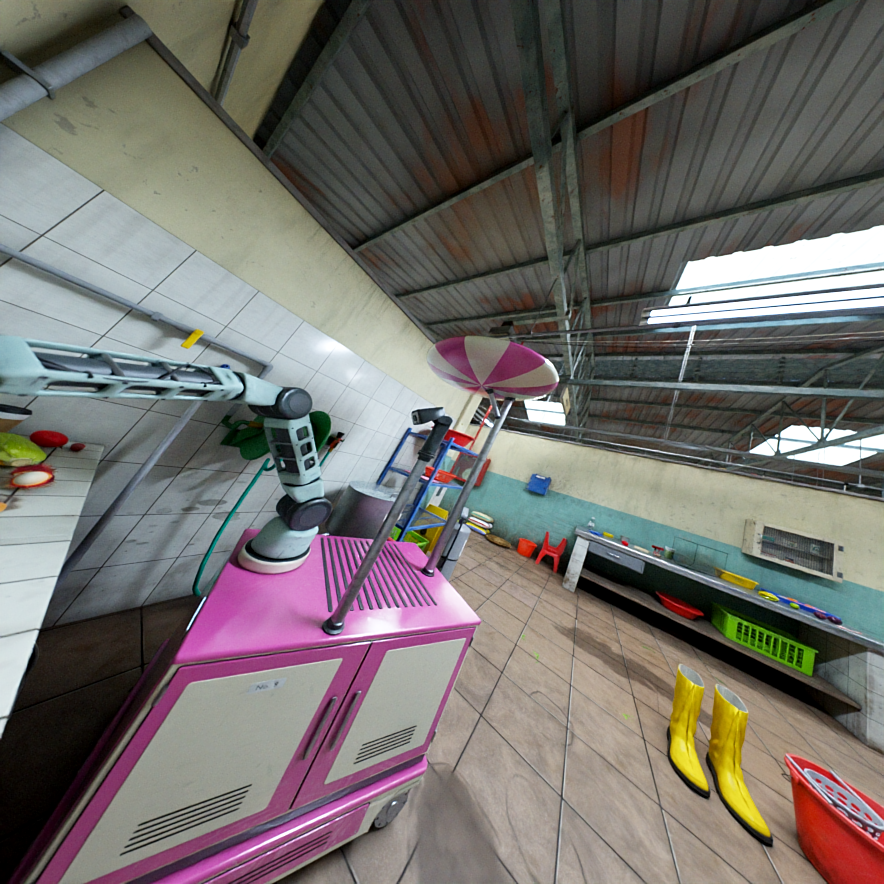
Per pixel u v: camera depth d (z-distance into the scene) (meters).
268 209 0.940
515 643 1.412
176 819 0.387
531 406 9.134
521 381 0.895
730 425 6.005
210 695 0.405
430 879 0.536
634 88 1.429
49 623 0.779
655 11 1.183
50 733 0.574
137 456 0.835
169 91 0.705
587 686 1.254
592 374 6.150
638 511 3.015
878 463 5.223
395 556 0.966
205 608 0.484
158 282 0.774
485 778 0.745
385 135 1.932
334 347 1.278
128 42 0.613
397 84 1.608
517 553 3.223
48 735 0.570
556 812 0.718
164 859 0.382
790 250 2.245
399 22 1.351
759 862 0.750
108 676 0.708
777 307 1.071
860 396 2.213
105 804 0.349
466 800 0.680
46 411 0.680
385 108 1.748
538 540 3.383
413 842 0.581
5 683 0.195
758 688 1.752
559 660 1.385
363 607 0.623
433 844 0.585
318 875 0.500
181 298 0.820
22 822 0.460
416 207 2.540
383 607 0.648
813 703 1.782
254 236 0.928
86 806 0.342
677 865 0.685
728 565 2.469
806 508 2.406
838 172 1.627
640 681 1.423
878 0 1.047
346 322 1.302
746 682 1.782
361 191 2.461
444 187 2.274
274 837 0.456
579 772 0.842
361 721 0.539
